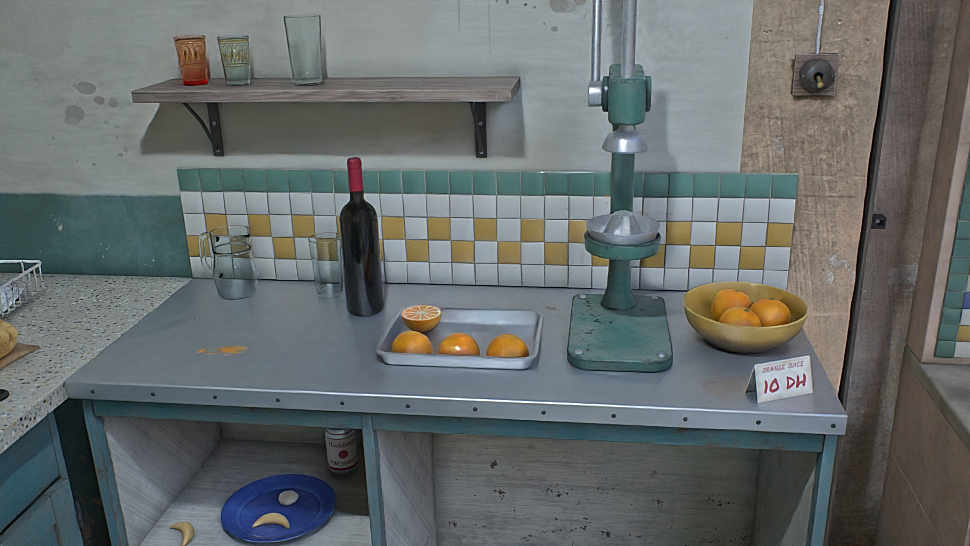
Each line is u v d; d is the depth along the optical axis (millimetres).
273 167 1831
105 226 1934
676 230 1751
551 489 1988
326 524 1743
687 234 1751
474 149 1758
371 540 1549
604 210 1756
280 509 1785
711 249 1754
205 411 1502
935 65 1866
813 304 1782
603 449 1934
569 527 2018
